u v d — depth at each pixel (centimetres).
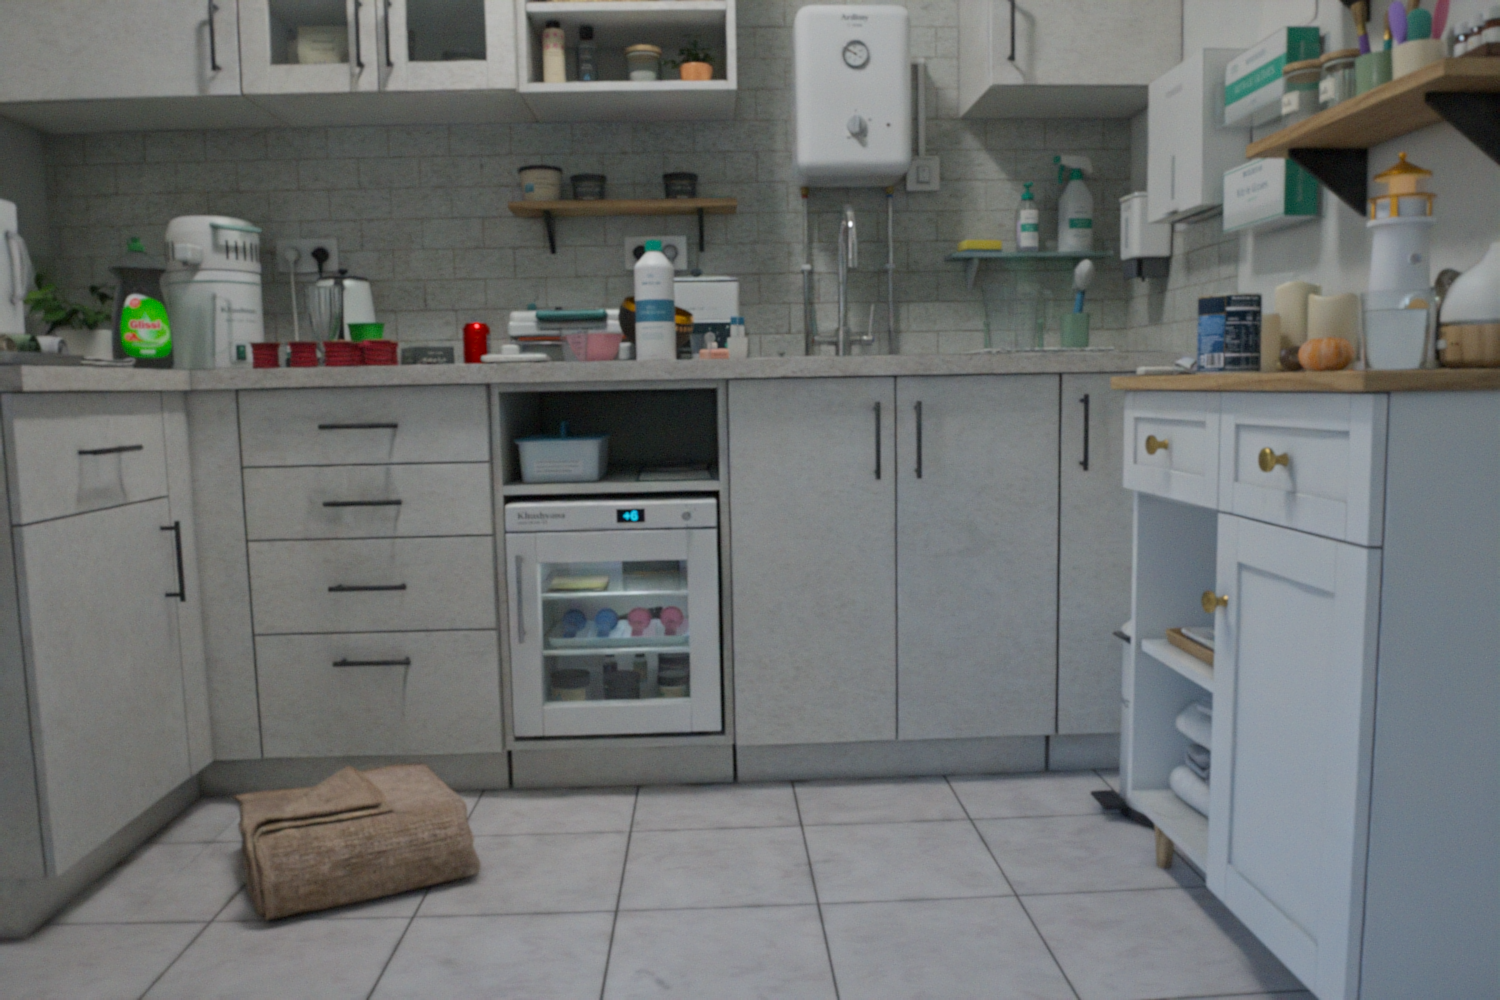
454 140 271.4
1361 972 123.7
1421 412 116.9
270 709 226.7
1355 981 123.8
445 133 271.1
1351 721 121.9
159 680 205.8
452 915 179.7
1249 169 202.6
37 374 166.3
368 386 222.6
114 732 189.4
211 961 165.0
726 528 228.7
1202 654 173.9
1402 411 116.8
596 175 263.5
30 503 167.1
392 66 239.0
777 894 185.3
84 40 235.6
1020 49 244.0
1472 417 117.2
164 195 269.8
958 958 163.0
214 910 181.7
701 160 274.3
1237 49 213.3
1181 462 167.4
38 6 234.4
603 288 276.7
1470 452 117.6
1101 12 243.9
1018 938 168.5
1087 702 233.7
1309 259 196.4
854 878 190.7
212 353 250.4
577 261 275.7
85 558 182.0
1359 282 181.2
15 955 166.6
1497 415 117.2
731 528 228.7
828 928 173.1
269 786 235.0
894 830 211.1
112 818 187.7
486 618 226.6
